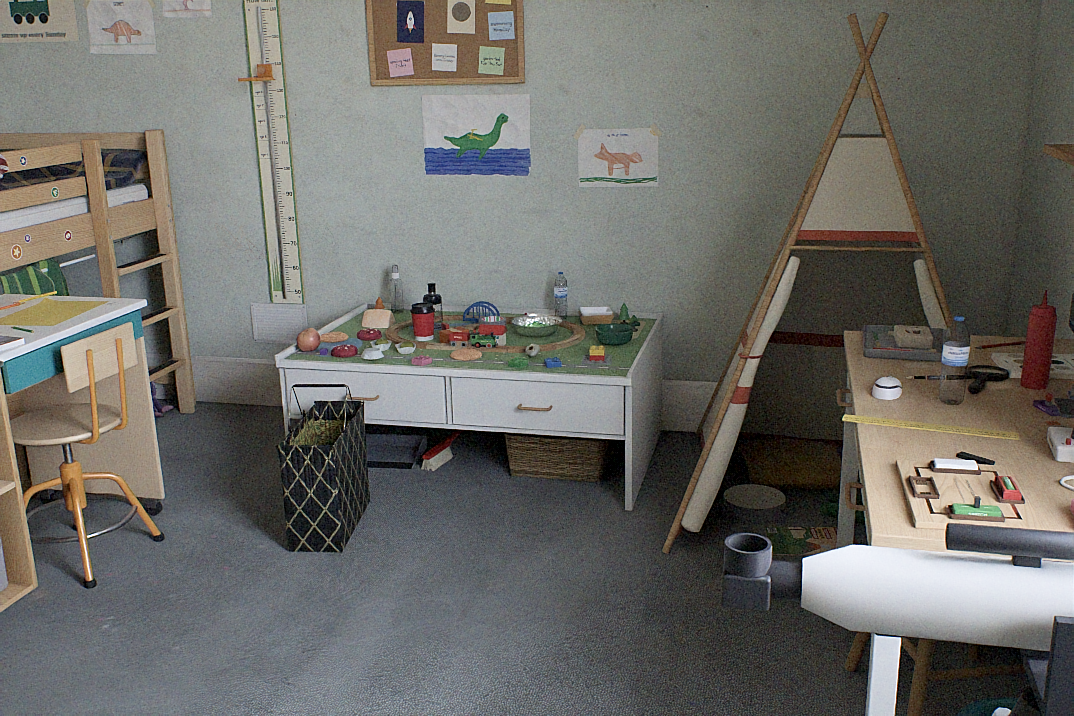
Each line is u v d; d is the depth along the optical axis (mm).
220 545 3186
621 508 3376
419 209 4074
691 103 3714
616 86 3761
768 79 3629
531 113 3863
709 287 3882
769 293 3032
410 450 3908
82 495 3078
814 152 3660
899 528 1567
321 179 4138
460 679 2473
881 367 2351
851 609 836
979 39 3436
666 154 3785
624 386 3322
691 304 3917
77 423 3001
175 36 4119
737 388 3031
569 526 3257
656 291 3935
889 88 3544
